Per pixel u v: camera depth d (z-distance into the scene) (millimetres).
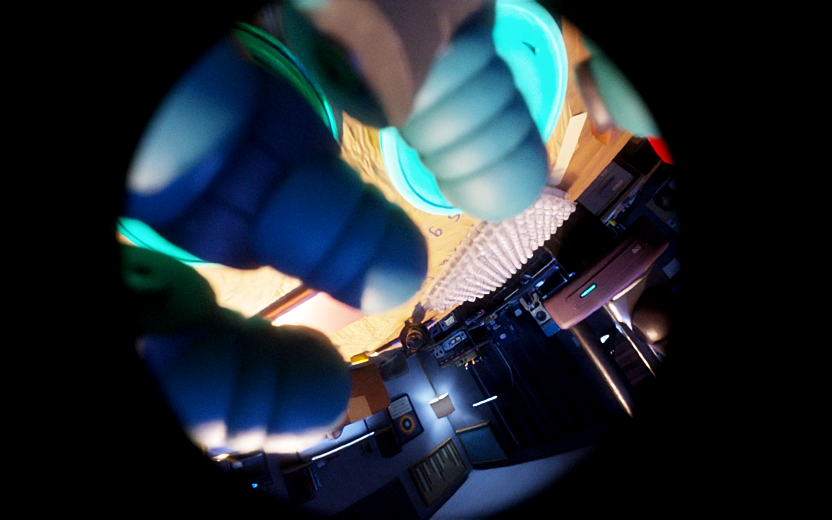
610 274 286
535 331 1855
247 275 100
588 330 420
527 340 1928
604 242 428
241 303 113
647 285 284
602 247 432
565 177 170
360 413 348
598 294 297
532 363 1850
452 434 2346
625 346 1245
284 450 1358
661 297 248
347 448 1511
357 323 214
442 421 2439
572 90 92
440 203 92
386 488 1473
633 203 1323
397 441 1787
